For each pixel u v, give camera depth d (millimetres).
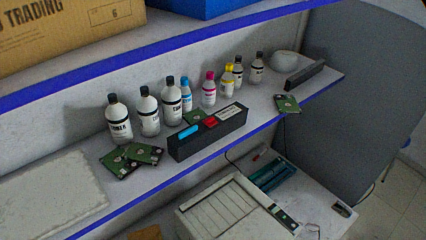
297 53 1060
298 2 500
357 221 1880
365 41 880
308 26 1055
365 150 1077
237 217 959
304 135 1352
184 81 714
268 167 1344
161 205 1235
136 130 742
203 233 920
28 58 324
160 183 598
